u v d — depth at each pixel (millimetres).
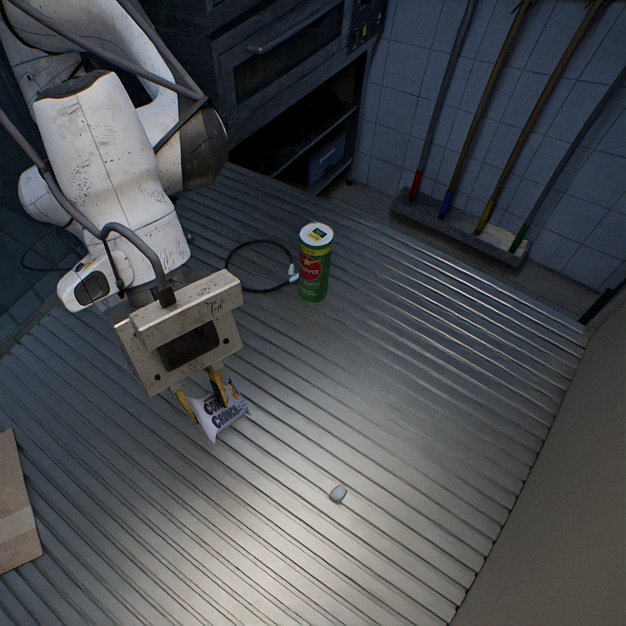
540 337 889
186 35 1108
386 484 778
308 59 1439
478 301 939
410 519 745
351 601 695
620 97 1455
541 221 1941
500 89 1642
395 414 836
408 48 1737
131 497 811
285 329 947
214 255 1078
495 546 696
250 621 697
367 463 799
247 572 733
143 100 1427
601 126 1535
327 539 752
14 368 973
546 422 796
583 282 2022
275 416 861
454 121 1855
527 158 1772
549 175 1765
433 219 2096
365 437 831
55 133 302
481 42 1569
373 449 810
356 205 2400
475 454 784
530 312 913
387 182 2369
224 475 815
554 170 1737
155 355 416
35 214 717
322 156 2119
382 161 2279
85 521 798
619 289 1270
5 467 858
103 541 778
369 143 2239
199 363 441
